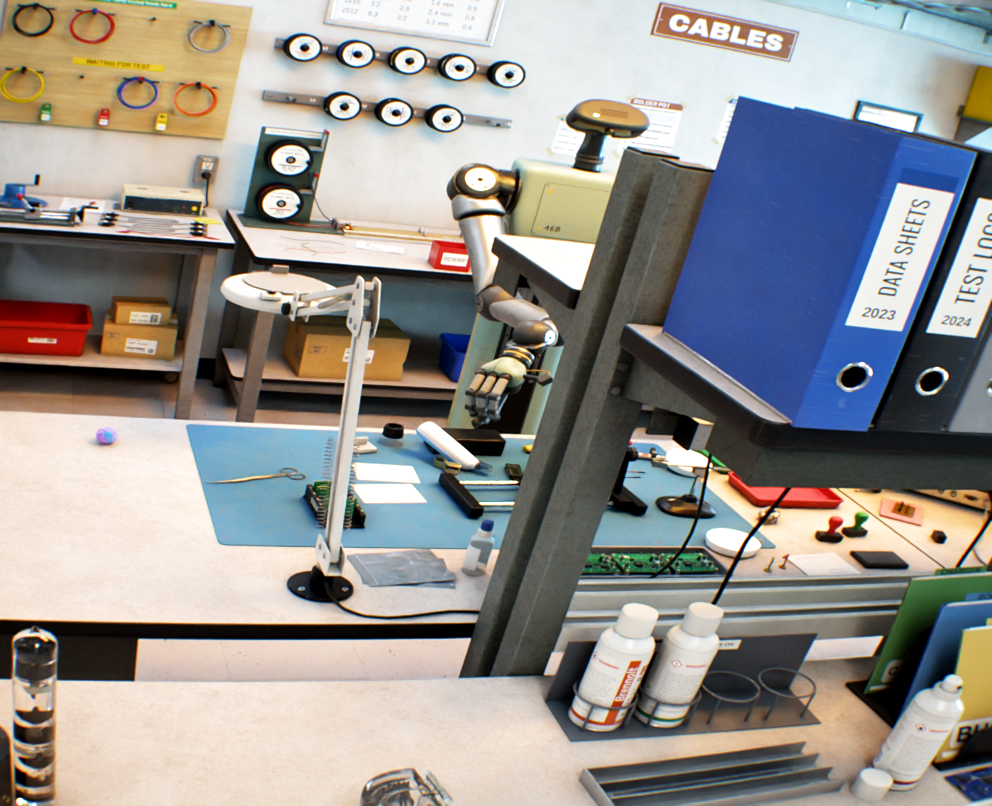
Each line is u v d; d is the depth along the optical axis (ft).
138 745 3.998
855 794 4.364
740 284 3.682
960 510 7.797
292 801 3.857
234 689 4.468
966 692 4.644
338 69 13.155
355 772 4.086
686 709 4.673
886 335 3.262
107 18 11.951
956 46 15.169
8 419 6.621
